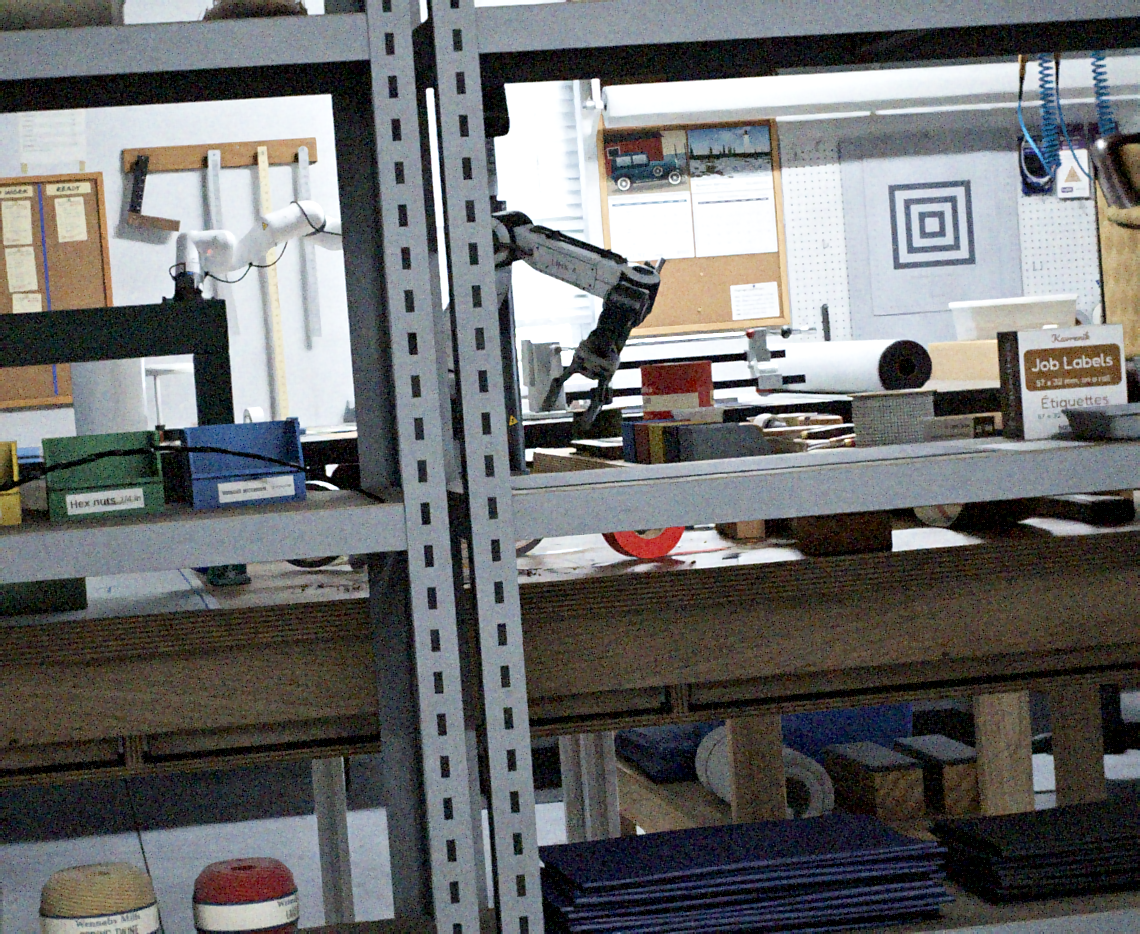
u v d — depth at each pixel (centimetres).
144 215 961.0
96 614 300.3
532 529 263.7
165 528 258.1
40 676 299.5
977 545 310.0
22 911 607.4
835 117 1005.4
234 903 280.4
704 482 266.3
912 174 1007.1
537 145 991.9
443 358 295.8
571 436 744.9
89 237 962.3
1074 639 318.5
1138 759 699.5
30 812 742.7
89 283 962.9
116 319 328.2
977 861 286.2
